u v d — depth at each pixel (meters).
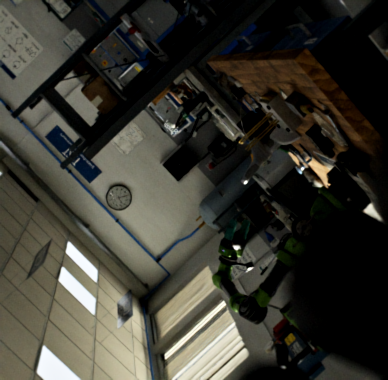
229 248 2.543
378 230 0.092
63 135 9.785
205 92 4.190
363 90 1.700
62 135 9.784
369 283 0.088
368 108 1.708
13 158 9.554
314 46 1.738
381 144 0.074
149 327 9.240
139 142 9.925
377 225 0.094
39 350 5.757
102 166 9.929
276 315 6.739
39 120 9.727
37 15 9.487
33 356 5.550
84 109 9.771
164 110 9.794
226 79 2.943
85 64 4.574
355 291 0.088
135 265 10.216
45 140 9.781
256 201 10.053
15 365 5.143
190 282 9.602
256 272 7.978
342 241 0.091
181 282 9.726
